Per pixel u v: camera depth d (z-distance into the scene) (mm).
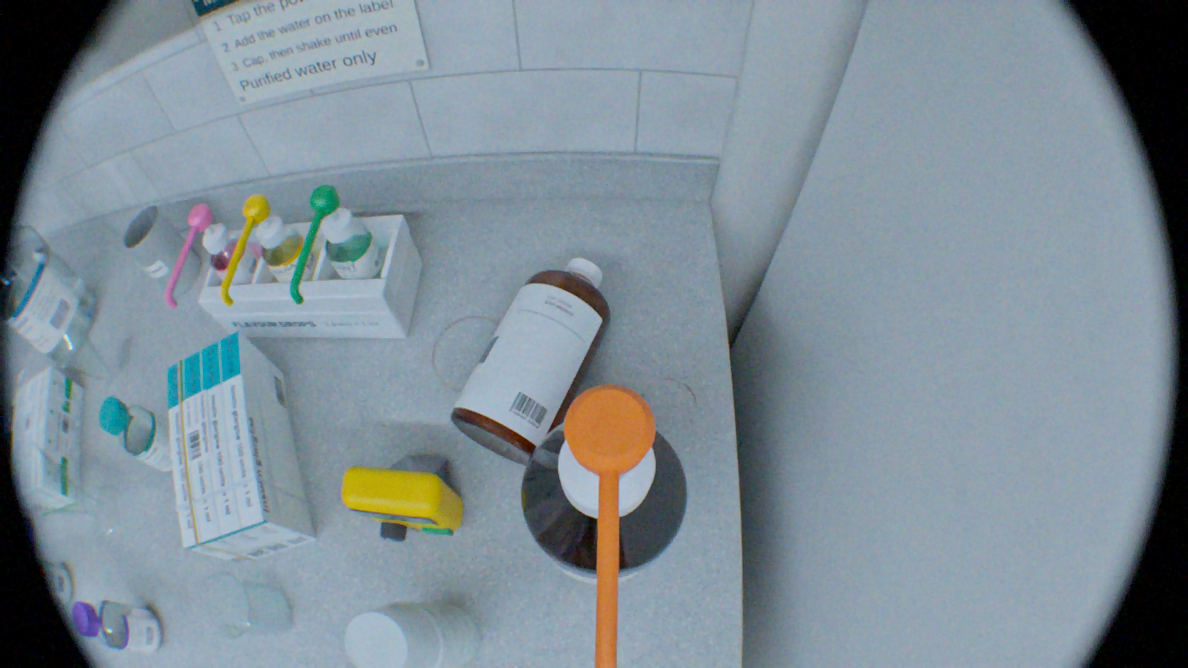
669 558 394
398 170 507
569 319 402
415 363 470
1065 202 139
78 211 491
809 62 389
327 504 411
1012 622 153
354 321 450
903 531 272
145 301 511
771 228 599
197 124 416
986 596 178
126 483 406
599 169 511
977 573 190
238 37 334
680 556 394
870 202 329
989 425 200
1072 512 131
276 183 507
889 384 309
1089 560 114
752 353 647
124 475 410
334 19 342
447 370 466
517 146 492
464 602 378
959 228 225
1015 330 182
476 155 502
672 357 470
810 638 387
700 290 500
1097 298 125
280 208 545
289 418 441
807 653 387
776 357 552
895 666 245
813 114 442
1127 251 105
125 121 381
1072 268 140
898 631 253
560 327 397
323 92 413
